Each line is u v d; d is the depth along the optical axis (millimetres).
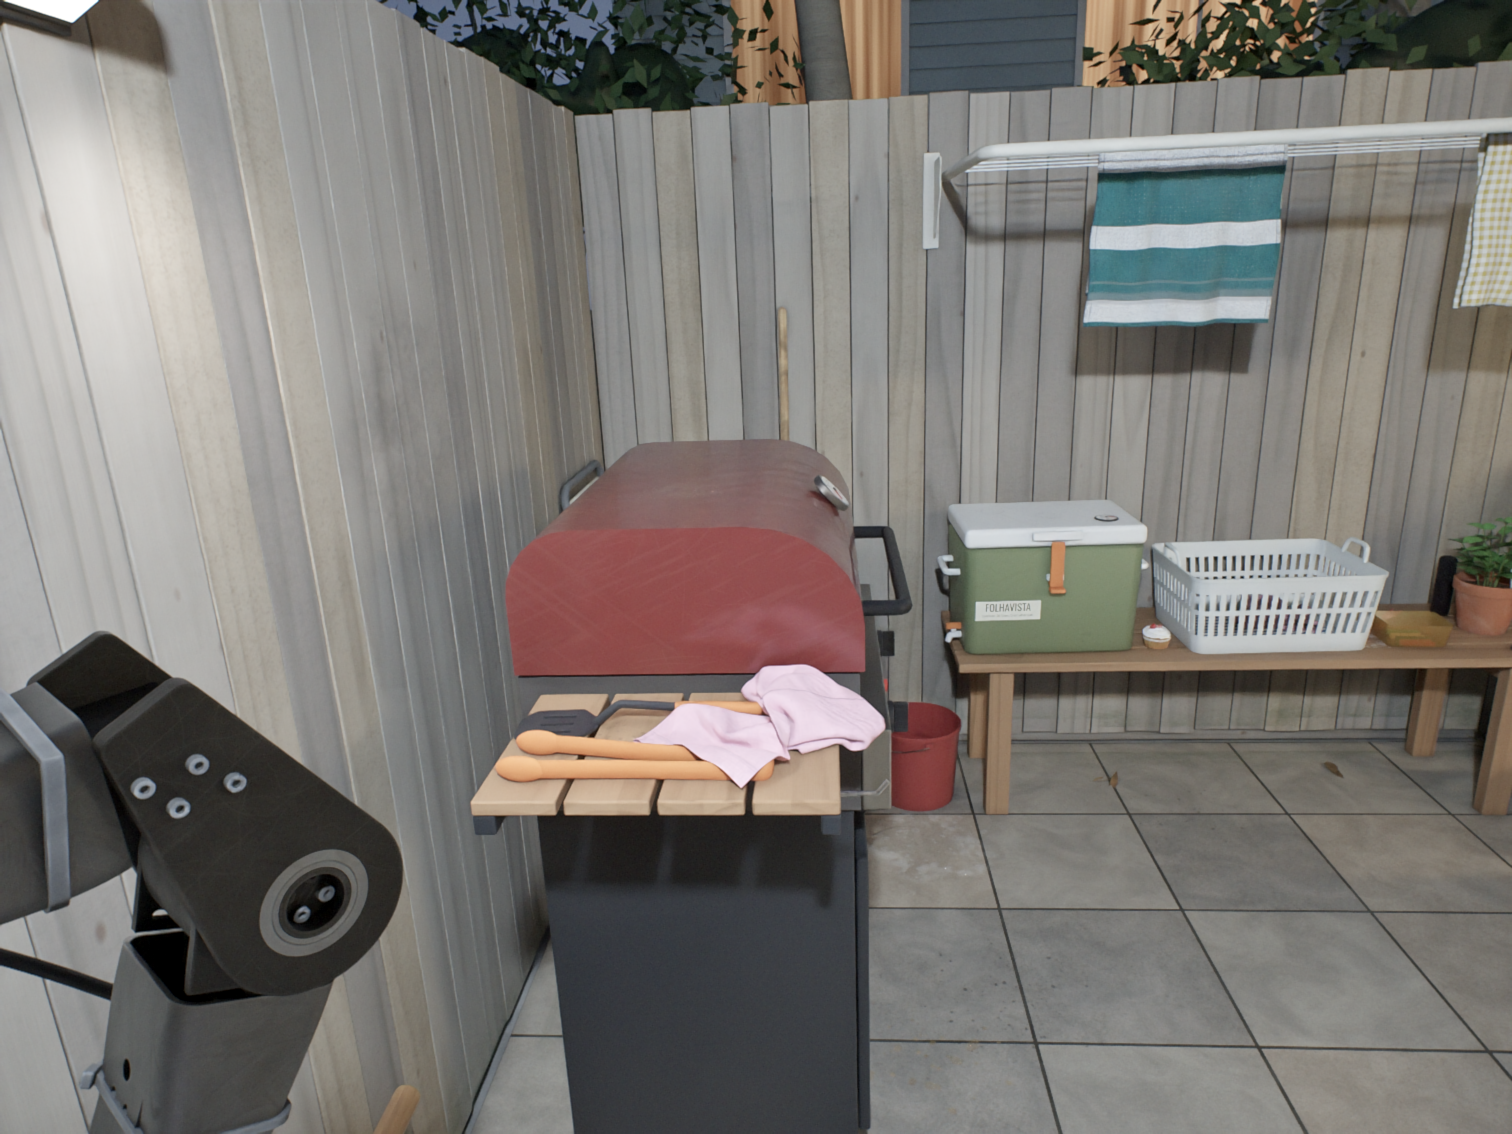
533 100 2185
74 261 841
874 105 2482
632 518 1273
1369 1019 1870
